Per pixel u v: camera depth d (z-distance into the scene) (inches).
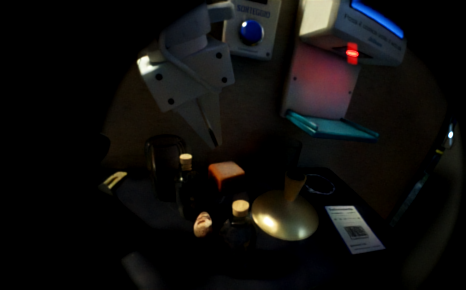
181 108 7.13
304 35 9.82
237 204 5.97
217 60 6.00
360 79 15.22
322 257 9.08
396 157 24.06
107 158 11.30
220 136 9.89
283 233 9.76
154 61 5.02
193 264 7.33
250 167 16.47
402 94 17.93
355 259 9.28
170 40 4.34
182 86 5.80
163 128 11.96
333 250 9.63
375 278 38.89
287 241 9.64
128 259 6.50
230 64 6.45
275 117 14.58
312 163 18.94
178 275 6.70
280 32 11.10
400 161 25.05
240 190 12.97
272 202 10.96
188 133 12.83
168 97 5.71
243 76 12.00
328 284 7.99
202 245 8.32
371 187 25.91
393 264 34.68
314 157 18.55
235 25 8.83
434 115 22.23
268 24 9.34
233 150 14.92
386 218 35.15
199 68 5.77
